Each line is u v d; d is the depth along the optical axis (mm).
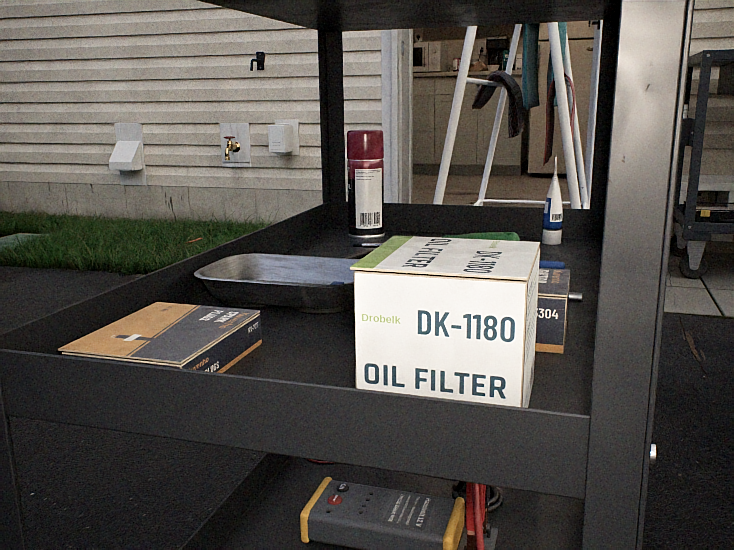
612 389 348
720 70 2825
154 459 1371
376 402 393
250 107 3601
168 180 3841
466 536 831
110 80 3812
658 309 333
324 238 1059
